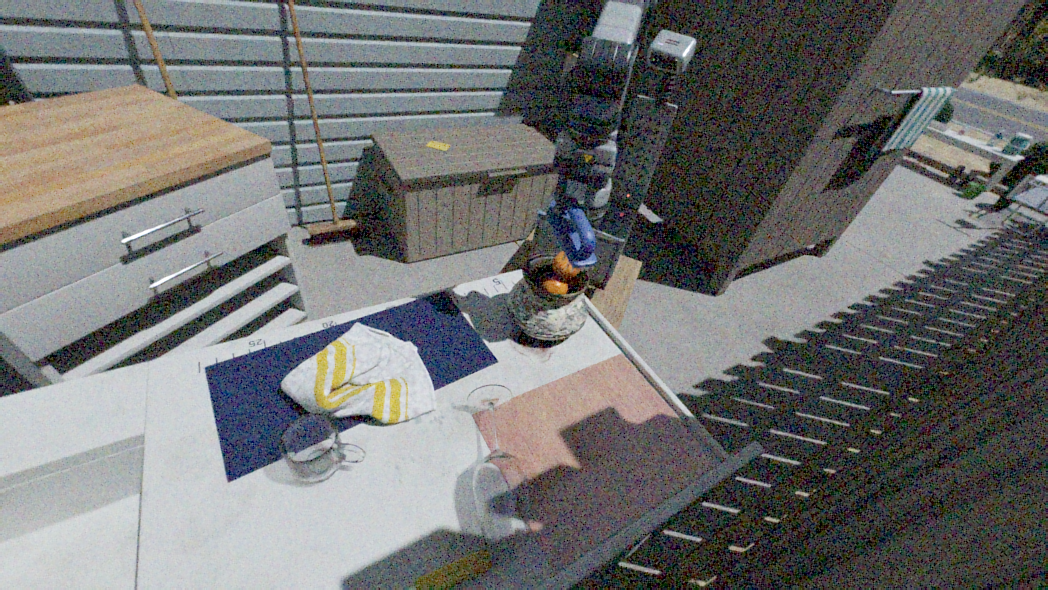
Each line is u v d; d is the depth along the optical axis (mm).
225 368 727
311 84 2086
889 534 488
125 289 1156
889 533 488
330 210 2559
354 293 2182
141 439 639
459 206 2334
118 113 1315
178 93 1868
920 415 1372
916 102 2061
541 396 789
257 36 1872
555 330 844
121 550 649
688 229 2695
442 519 608
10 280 940
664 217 2840
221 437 640
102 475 645
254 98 2008
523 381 811
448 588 537
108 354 1233
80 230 1015
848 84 1807
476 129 2613
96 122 1255
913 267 3352
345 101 2213
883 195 4438
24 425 614
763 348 2361
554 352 878
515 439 716
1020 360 901
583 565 512
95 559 637
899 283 3131
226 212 1323
